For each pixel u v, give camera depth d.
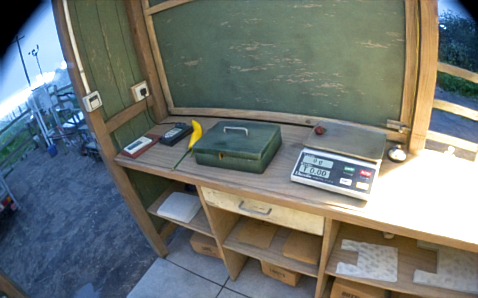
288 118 1.190
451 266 0.890
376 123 1.002
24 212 2.626
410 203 0.717
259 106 1.244
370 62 0.842
